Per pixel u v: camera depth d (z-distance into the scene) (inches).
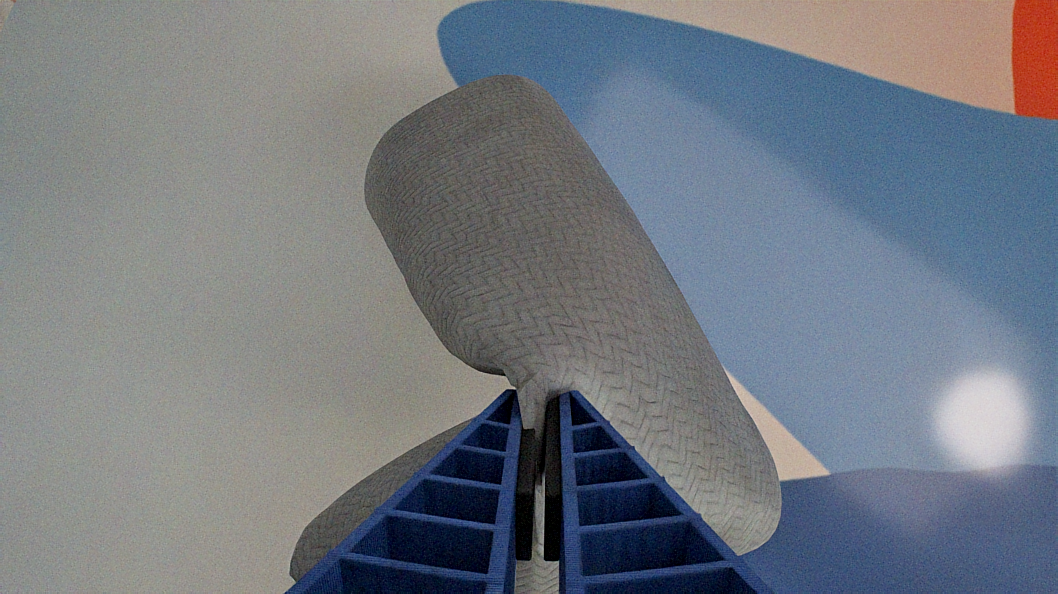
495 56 10.37
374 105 10.57
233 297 11.01
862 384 10.42
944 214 10.07
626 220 6.62
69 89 10.92
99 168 11.00
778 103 10.13
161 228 11.00
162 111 10.82
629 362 4.97
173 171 10.90
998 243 10.03
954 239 10.09
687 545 2.88
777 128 10.17
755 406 10.57
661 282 6.33
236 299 11.01
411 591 2.53
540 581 4.61
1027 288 10.05
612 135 10.36
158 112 10.83
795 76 10.07
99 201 11.05
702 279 10.46
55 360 11.39
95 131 10.94
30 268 11.27
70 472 11.58
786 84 10.09
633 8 10.16
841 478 10.57
